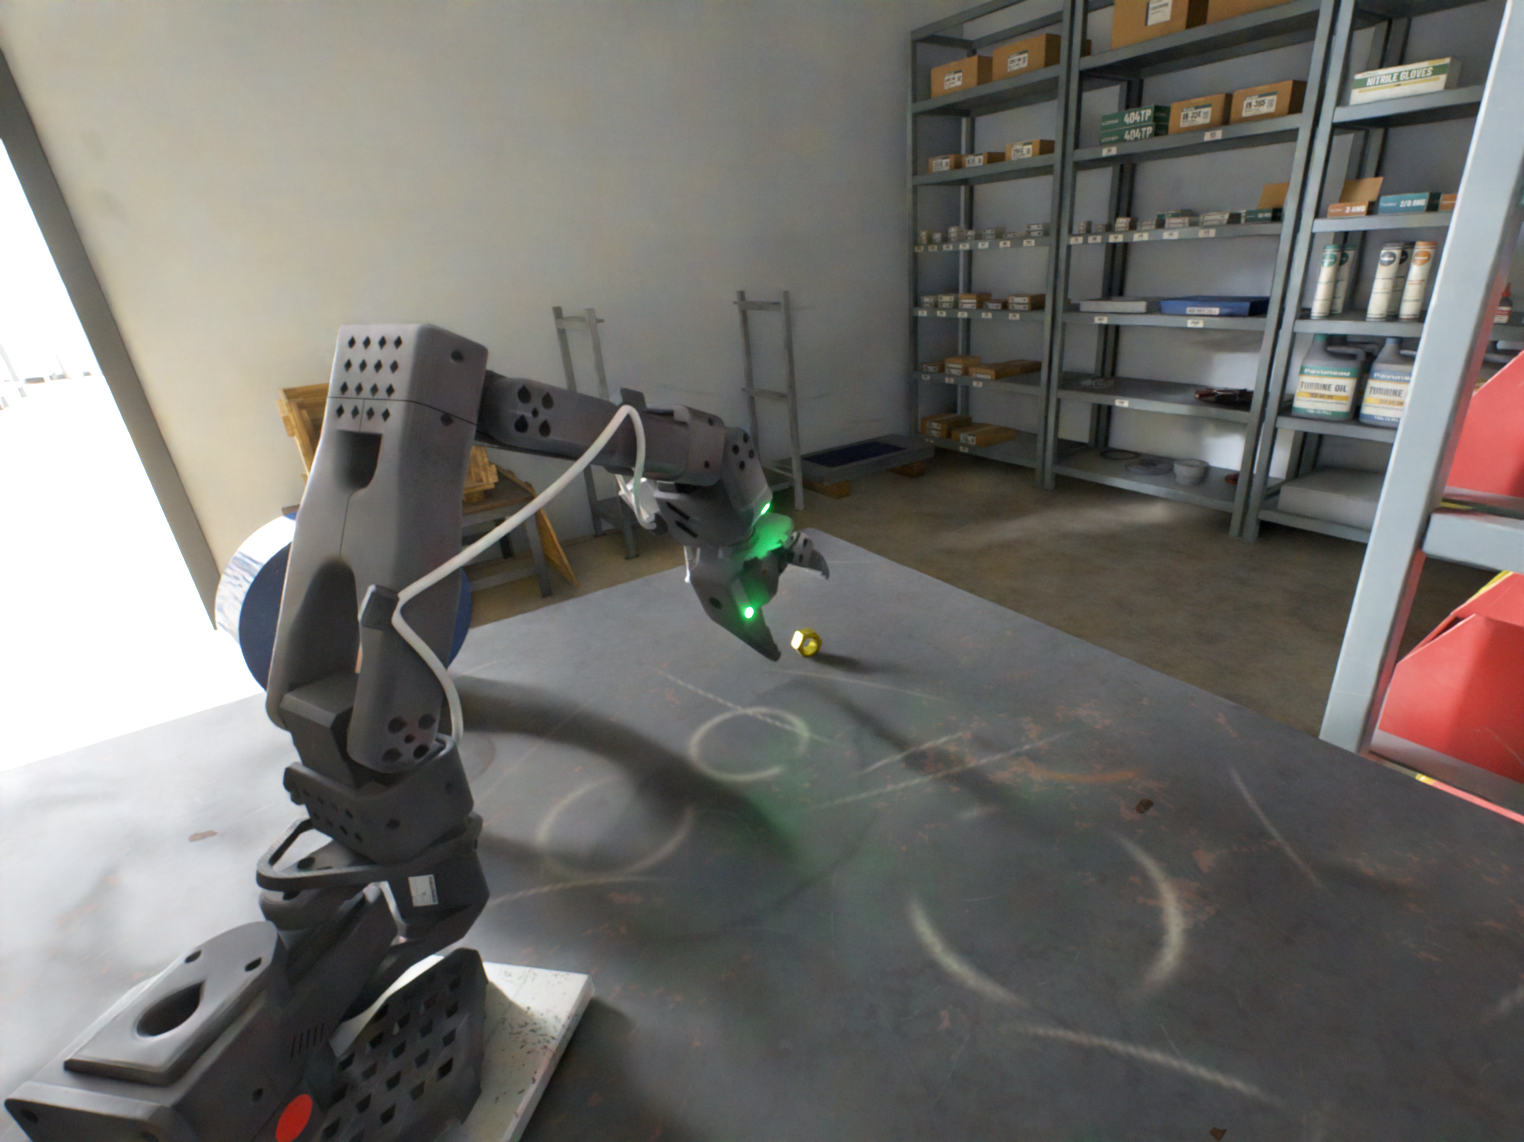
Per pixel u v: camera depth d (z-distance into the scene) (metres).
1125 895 0.323
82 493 4.671
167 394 2.442
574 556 3.196
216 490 2.590
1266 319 2.678
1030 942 0.304
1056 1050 0.263
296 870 0.246
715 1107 0.251
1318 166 2.427
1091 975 0.289
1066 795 0.383
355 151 2.547
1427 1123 0.235
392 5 2.493
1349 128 2.569
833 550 0.714
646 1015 0.283
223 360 2.500
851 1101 0.251
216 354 2.485
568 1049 0.272
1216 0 2.610
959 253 4.295
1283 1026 0.266
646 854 0.360
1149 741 0.420
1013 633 0.544
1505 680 0.560
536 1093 0.252
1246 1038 0.263
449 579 0.240
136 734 0.482
